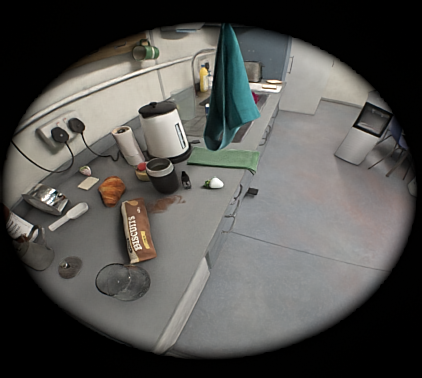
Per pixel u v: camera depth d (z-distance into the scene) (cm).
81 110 59.3
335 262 117.3
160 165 52.8
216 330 92.3
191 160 65.5
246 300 104.2
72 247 43.2
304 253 124.0
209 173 61.6
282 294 105.3
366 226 135.8
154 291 35.8
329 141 227.4
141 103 85.8
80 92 54.2
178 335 84.9
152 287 36.4
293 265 118.4
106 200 51.4
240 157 66.0
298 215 147.5
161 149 60.7
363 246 123.7
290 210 151.5
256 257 124.1
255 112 32.1
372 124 157.7
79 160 64.8
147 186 58.2
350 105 326.6
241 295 106.5
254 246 130.0
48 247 41.5
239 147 72.2
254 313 98.3
